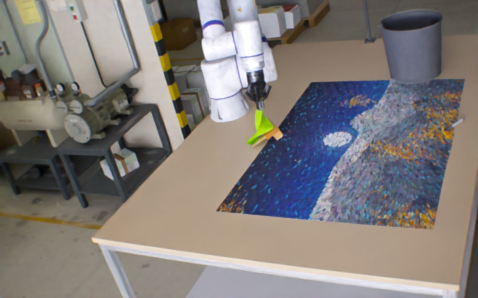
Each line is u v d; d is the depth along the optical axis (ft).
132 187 12.150
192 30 22.375
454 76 8.170
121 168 12.631
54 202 13.342
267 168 7.082
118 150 14.417
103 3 12.054
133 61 12.300
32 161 13.069
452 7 19.261
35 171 14.230
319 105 8.336
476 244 8.785
